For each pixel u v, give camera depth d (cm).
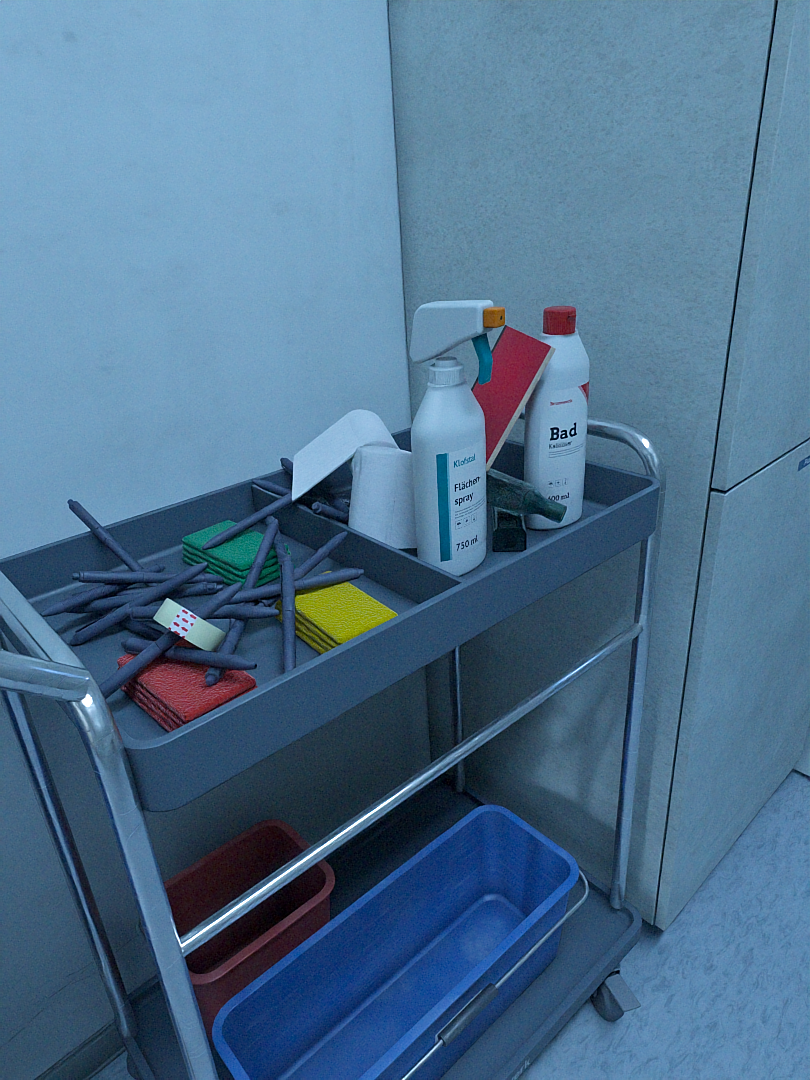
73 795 97.3
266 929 115.1
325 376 106.1
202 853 115.8
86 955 106.1
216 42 82.9
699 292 79.4
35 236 76.0
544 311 76.3
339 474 98.7
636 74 76.6
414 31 94.4
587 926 113.1
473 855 113.7
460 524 73.1
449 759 72.5
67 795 96.7
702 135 74.0
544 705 120.1
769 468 92.6
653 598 90.3
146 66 78.7
